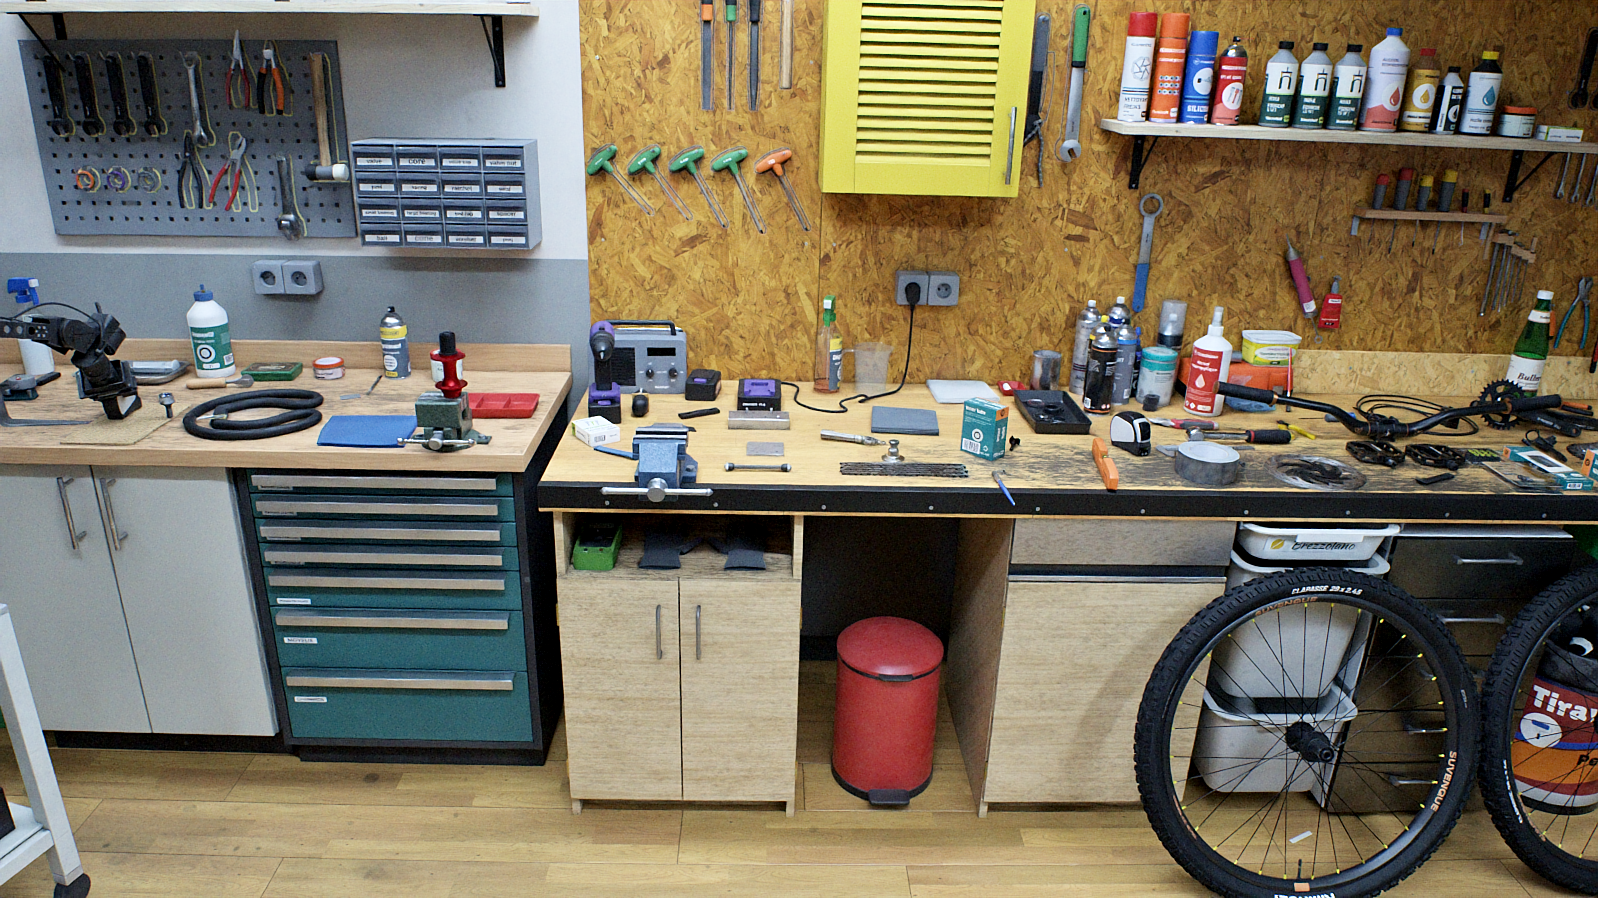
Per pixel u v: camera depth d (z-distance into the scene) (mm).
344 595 2391
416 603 2401
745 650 2280
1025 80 2348
